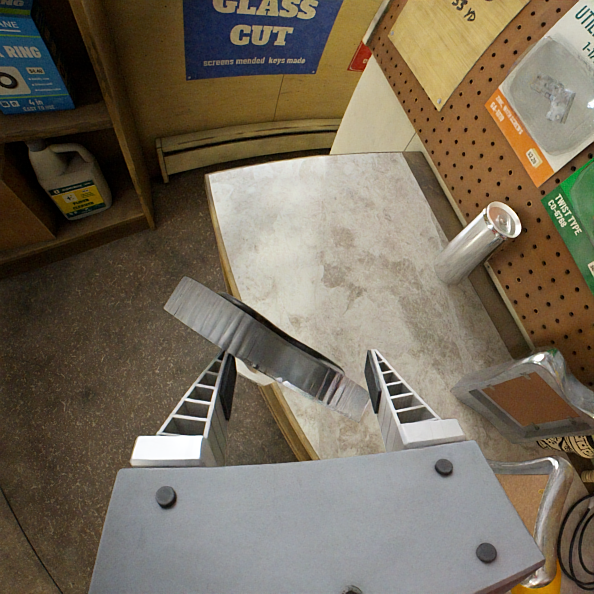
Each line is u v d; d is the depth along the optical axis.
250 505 0.059
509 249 0.423
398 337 0.357
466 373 0.409
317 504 0.070
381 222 0.379
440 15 0.301
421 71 0.366
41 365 0.290
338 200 0.340
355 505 0.076
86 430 0.373
